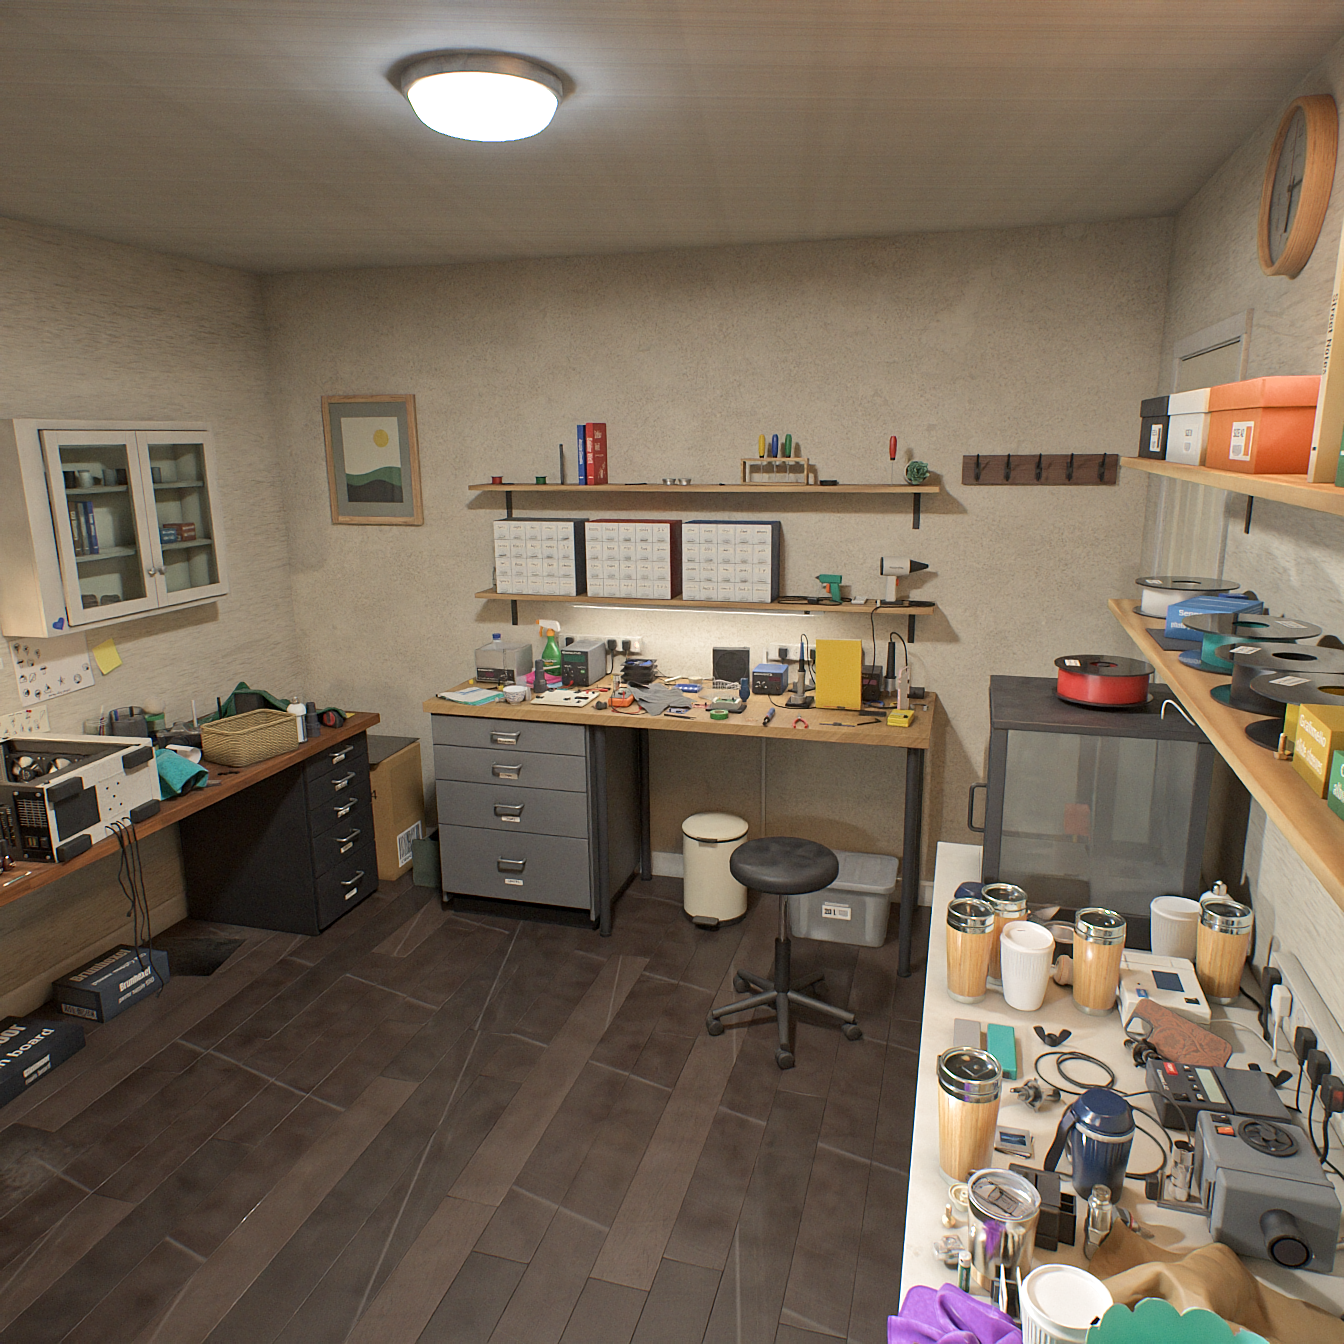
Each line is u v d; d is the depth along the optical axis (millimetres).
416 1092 2830
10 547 3016
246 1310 2139
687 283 3644
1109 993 1779
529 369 3882
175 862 3838
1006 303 3370
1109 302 3286
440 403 4016
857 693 3447
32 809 2542
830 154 2415
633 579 3766
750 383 3661
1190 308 2855
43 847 2562
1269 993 1667
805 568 3755
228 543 4018
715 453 3753
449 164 2469
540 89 1847
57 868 2557
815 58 1801
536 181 2638
